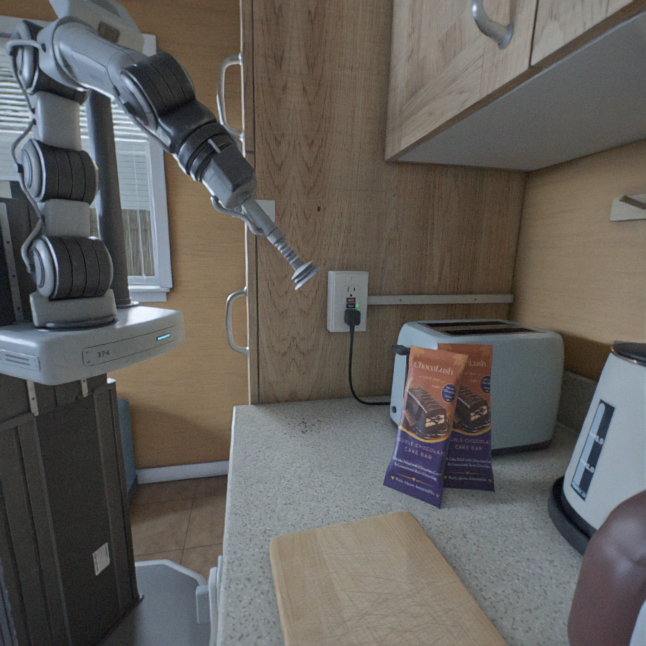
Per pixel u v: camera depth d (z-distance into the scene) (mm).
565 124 458
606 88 359
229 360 1778
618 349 353
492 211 725
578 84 351
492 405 507
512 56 342
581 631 243
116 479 861
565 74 333
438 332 532
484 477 455
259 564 343
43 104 523
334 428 612
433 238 712
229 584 322
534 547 368
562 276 649
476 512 417
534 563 349
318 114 621
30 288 650
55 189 551
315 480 472
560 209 650
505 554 359
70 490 752
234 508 418
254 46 580
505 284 767
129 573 932
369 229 682
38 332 563
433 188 690
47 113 528
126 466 1601
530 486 466
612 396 350
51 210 562
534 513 417
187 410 1789
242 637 278
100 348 581
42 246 552
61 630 762
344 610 285
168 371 1729
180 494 1737
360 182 660
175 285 1653
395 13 595
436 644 261
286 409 684
